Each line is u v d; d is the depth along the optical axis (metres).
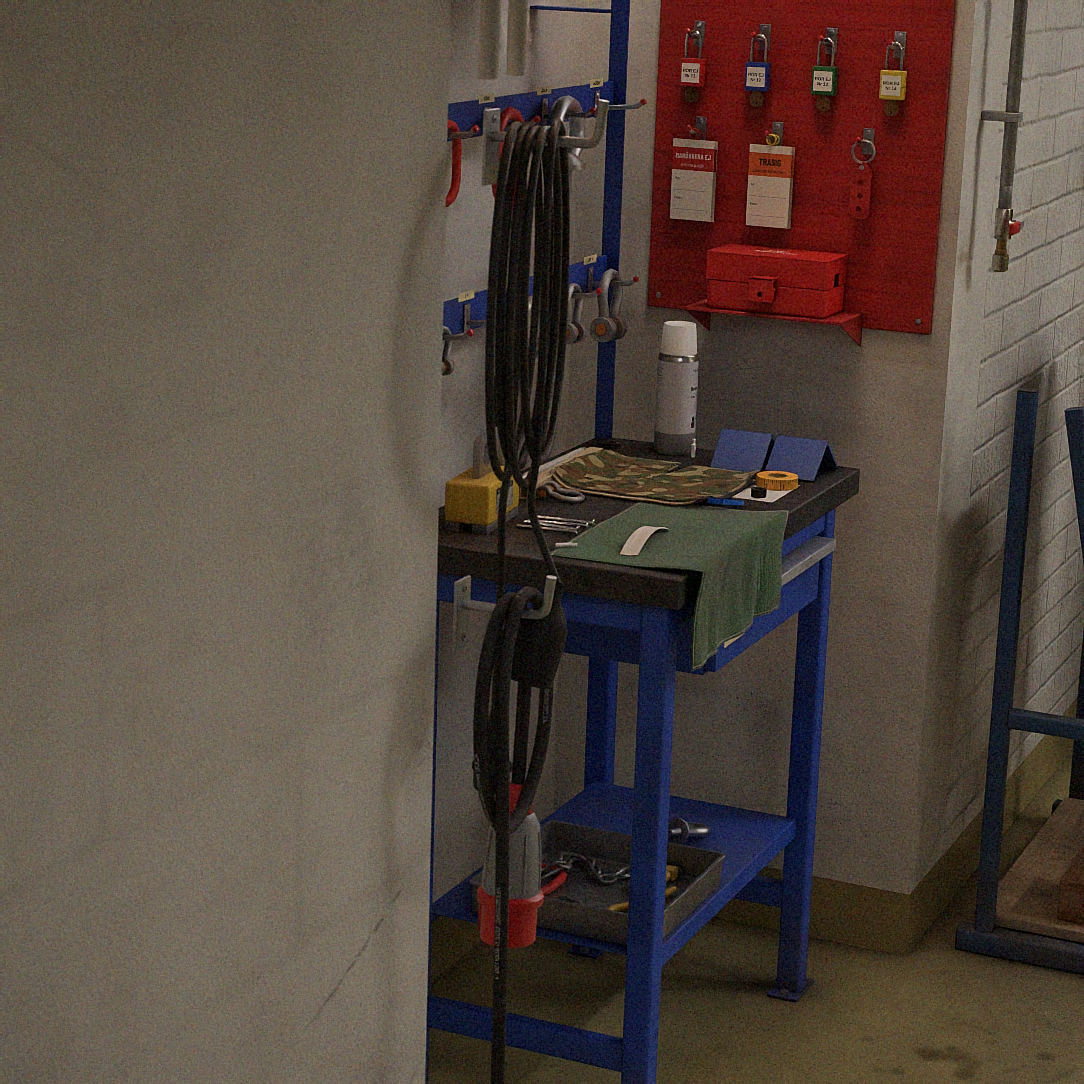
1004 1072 3.855
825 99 3.965
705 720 4.325
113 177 1.832
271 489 2.101
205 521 2.012
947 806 4.402
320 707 2.232
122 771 1.950
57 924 1.896
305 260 2.102
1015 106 3.974
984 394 4.253
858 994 4.109
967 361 4.121
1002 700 4.170
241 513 2.062
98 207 1.820
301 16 2.044
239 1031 2.176
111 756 1.933
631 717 4.383
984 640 4.489
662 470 3.839
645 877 3.408
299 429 2.131
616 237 3.996
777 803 4.302
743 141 4.062
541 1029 3.536
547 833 3.830
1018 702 4.808
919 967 4.221
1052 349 4.671
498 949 2.477
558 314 2.501
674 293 4.168
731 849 3.887
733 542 3.421
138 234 1.871
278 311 2.073
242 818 2.131
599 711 4.133
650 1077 3.487
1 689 1.790
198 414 1.981
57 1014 1.912
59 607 1.842
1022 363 4.471
